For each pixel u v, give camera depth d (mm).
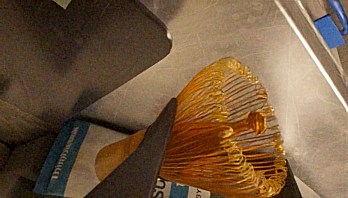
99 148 310
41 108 293
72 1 156
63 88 245
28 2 163
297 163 328
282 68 199
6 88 270
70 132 343
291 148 299
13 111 383
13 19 179
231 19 172
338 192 380
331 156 295
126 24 162
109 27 167
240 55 196
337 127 246
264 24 170
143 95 271
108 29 169
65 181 294
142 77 245
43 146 389
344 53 713
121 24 163
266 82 215
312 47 180
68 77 227
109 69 205
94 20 165
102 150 157
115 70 204
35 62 218
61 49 196
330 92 209
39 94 265
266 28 172
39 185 301
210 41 191
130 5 149
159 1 172
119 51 184
